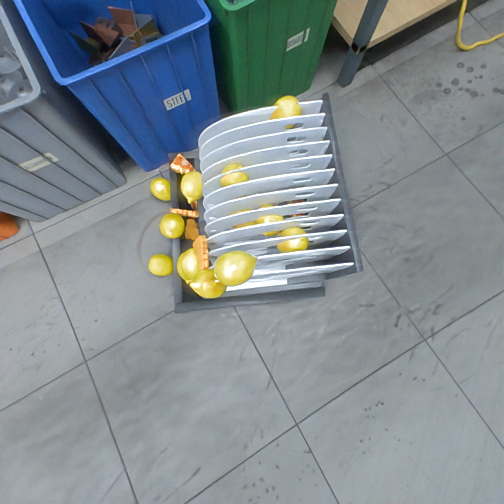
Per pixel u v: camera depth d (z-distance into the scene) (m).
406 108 0.822
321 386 0.637
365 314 0.676
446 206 0.744
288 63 0.685
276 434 0.616
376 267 0.705
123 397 0.636
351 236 0.440
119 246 0.723
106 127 0.572
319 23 0.630
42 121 0.490
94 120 0.780
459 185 0.758
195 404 0.631
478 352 0.655
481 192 0.753
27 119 0.475
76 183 0.667
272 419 0.623
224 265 0.394
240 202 0.494
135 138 0.634
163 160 0.759
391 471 0.599
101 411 0.629
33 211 0.685
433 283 0.694
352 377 0.642
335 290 0.691
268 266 0.568
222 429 0.618
